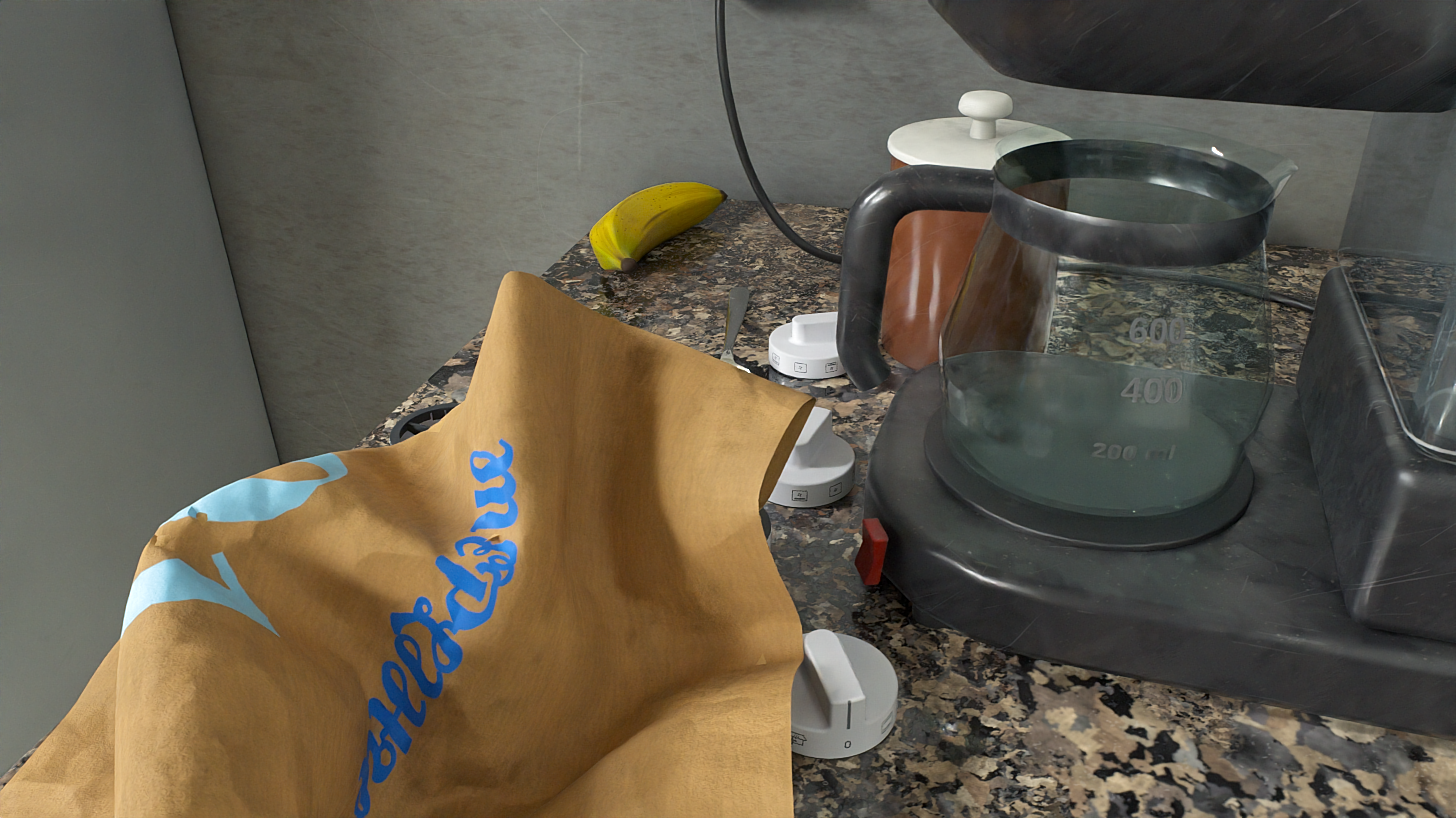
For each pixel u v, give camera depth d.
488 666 0.330
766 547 0.361
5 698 0.840
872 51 0.778
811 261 0.741
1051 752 0.363
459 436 0.374
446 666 0.328
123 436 0.930
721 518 0.363
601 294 0.699
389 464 0.385
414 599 0.325
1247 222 0.355
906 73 0.779
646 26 0.815
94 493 0.906
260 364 1.088
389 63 0.888
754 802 0.303
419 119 0.905
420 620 0.327
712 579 0.378
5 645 0.835
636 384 0.406
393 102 0.904
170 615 0.282
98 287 0.884
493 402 0.358
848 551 0.461
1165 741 0.365
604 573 0.396
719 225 0.805
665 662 0.387
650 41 0.819
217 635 0.282
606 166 0.879
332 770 0.296
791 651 0.377
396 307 1.006
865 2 0.763
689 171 0.862
